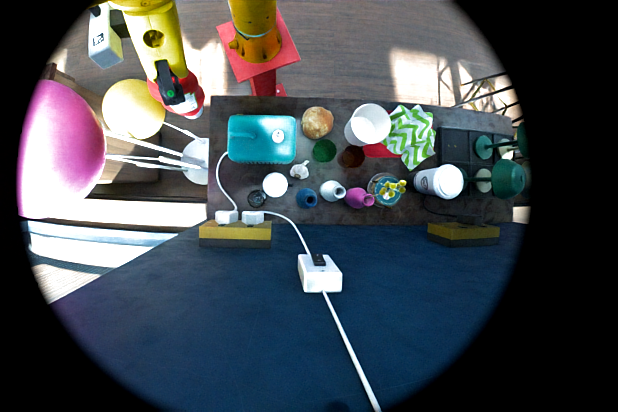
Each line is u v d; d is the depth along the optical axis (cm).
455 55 162.0
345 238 54.9
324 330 19.5
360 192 64.5
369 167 72.0
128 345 15.8
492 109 162.0
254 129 59.5
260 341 17.9
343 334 17.9
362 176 72.0
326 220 72.0
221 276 31.1
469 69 162.0
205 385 12.9
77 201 32.5
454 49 162.0
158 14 17.6
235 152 59.6
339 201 72.0
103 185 162.0
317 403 11.8
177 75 25.4
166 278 29.4
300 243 49.6
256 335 18.7
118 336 16.6
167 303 23.1
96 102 93.2
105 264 63.4
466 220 49.6
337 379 13.7
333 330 19.5
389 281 29.9
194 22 162.0
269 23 56.8
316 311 22.8
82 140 29.0
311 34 162.0
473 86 162.0
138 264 33.5
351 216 72.0
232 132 55.8
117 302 22.0
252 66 71.9
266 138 59.5
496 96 162.0
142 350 15.5
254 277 31.2
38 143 23.4
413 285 28.2
